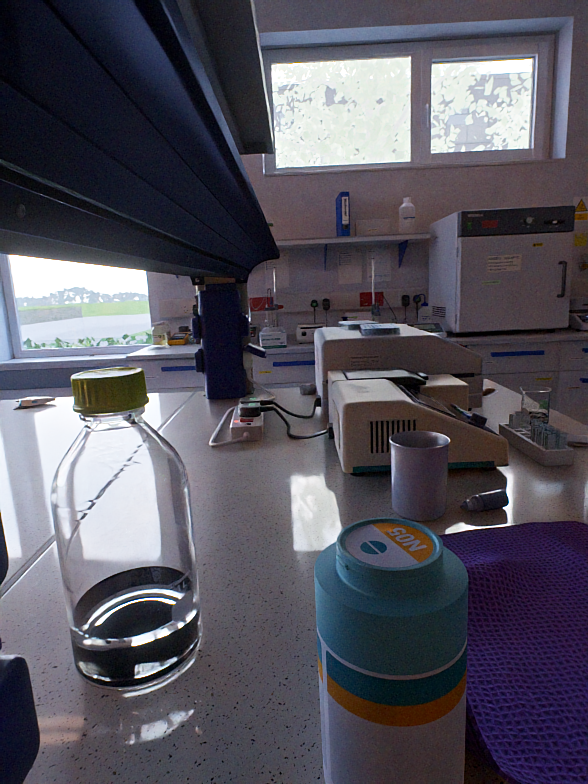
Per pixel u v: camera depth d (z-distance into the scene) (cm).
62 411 127.2
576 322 255.0
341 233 277.5
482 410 109.1
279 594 46.6
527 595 44.0
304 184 296.3
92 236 30.7
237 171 35.6
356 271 306.1
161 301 305.1
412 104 305.5
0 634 42.8
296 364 241.4
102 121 21.9
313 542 55.8
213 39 72.2
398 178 295.4
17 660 21.5
